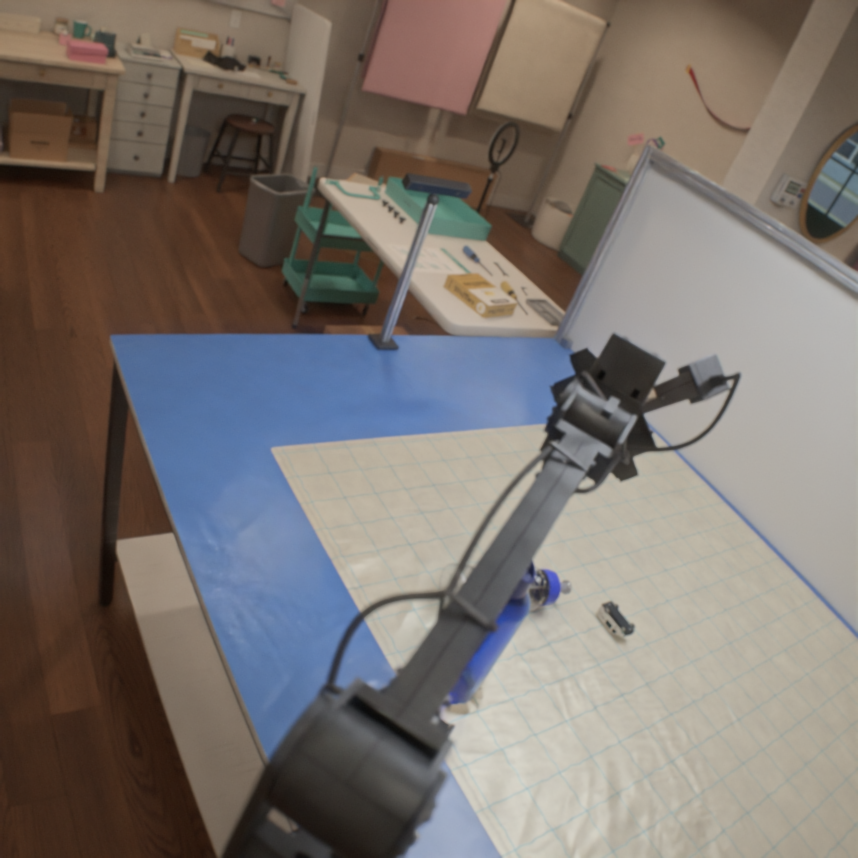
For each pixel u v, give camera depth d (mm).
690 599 1355
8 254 3089
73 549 1976
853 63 1828
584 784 945
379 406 1533
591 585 1294
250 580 1046
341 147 5292
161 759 1590
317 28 4116
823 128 1957
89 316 2916
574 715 1040
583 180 6012
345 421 1448
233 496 1173
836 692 1268
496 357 1910
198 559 1043
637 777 981
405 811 336
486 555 492
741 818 970
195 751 1413
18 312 2769
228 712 1513
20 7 3647
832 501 1494
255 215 3660
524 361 1948
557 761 964
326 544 1157
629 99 5512
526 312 2524
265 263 3783
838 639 1408
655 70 5265
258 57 4491
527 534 516
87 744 1551
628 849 880
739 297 1652
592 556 1363
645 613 1279
